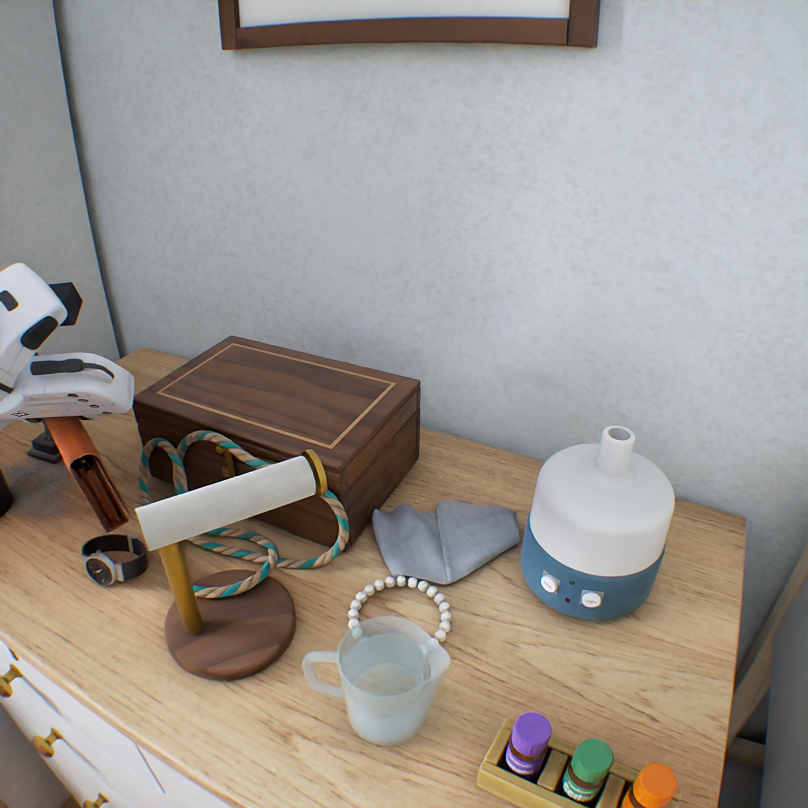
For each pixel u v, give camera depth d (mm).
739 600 526
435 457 722
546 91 540
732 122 477
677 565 567
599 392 664
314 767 407
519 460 716
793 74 434
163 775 505
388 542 590
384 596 546
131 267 934
